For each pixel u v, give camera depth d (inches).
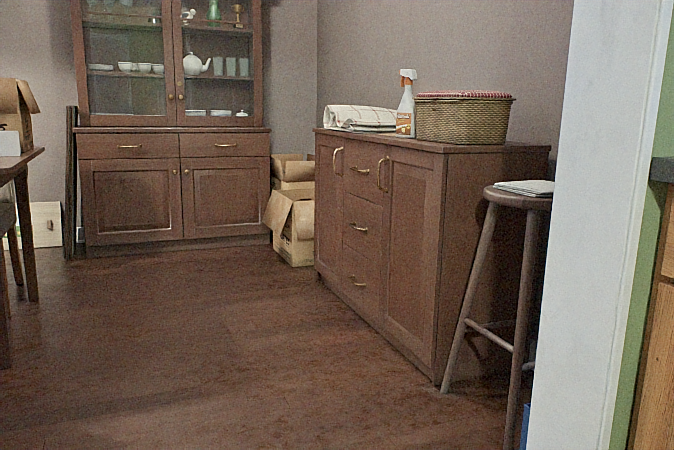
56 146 143.80
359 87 136.86
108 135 130.71
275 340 90.84
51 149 143.52
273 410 70.18
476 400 73.46
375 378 78.86
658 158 34.54
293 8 158.74
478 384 77.70
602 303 38.01
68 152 129.39
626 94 35.13
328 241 111.94
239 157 143.42
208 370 80.30
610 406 38.58
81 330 93.36
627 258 36.08
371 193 90.78
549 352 43.19
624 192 35.75
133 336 91.37
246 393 74.16
